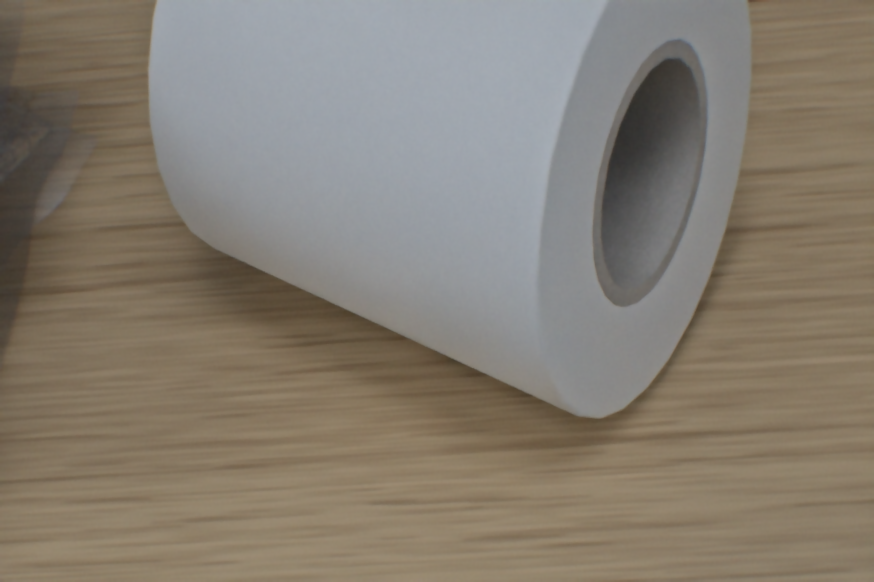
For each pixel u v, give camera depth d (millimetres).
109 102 541
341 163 415
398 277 418
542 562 424
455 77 397
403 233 410
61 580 437
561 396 412
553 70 386
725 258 474
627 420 446
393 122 405
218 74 430
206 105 434
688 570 418
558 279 398
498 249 395
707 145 438
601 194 404
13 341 486
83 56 555
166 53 438
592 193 401
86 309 490
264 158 428
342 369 467
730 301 465
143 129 532
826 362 449
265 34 423
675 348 458
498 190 392
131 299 491
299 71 417
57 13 569
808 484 428
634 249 438
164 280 494
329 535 436
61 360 480
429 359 465
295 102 419
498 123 391
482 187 394
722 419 443
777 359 452
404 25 405
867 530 418
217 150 436
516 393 455
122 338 482
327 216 423
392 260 416
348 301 441
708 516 426
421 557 429
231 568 433
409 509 437
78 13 568
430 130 400
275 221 435
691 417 444
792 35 523
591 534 427
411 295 419
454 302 410
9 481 457
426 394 458
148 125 532
